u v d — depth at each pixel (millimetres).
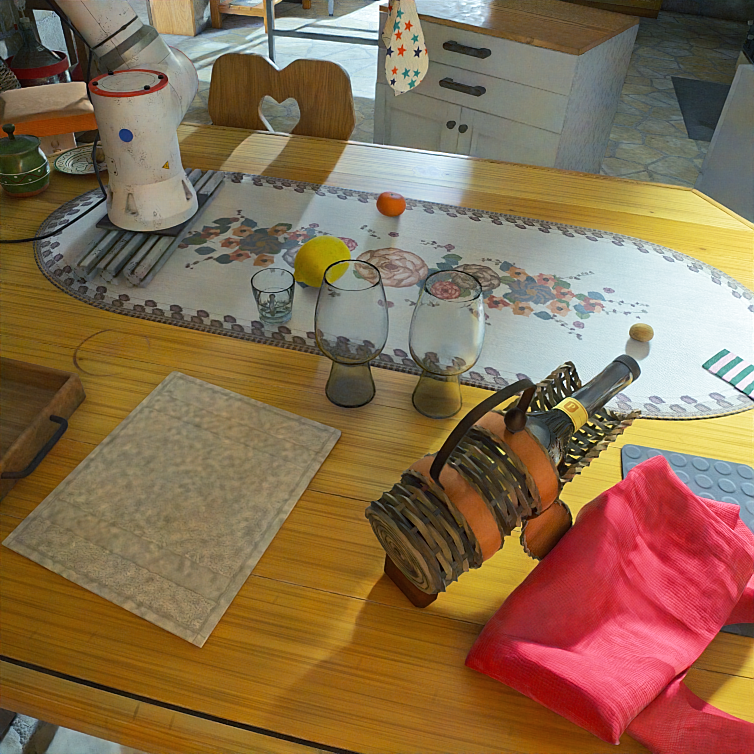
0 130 2157
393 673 566
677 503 645
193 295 965
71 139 2332
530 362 881
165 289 974
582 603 576
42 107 2220
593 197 1258
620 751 521
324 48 4448
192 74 1097
